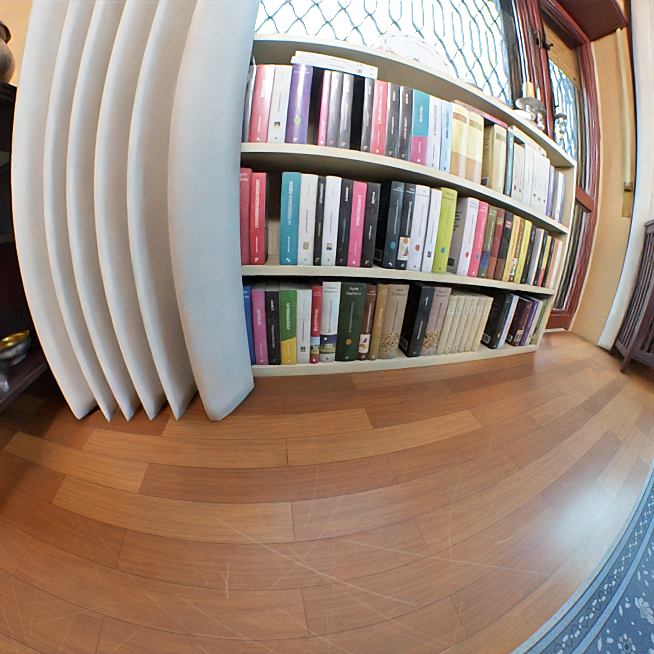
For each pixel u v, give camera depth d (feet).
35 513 0.389
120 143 0.710
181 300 1.022
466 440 1.392
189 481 0.988
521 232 1.952
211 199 0.983
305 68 1.080
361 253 1.757
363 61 1.154
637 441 0.929
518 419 1.536
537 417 1.528
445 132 1.435
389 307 2.000
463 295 2.150
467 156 1.566
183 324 1.090
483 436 1.411
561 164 1.803
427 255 1.858
